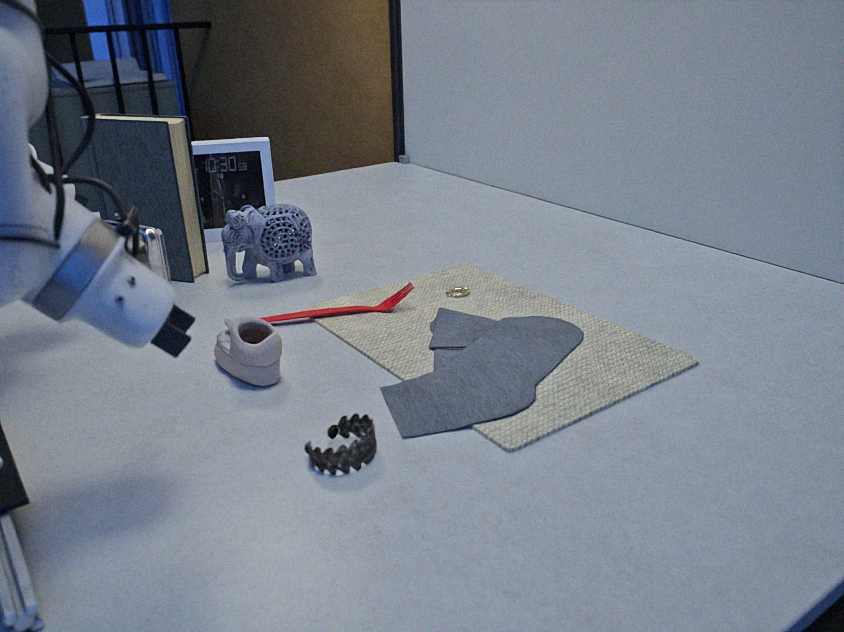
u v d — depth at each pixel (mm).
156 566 514
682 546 522
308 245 1022
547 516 554
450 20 1477
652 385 731
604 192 1263
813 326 852
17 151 417
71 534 547
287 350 824
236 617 471
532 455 628
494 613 469
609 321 877
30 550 532
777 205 1017
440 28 1508
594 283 991
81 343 852
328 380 757
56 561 521
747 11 984
